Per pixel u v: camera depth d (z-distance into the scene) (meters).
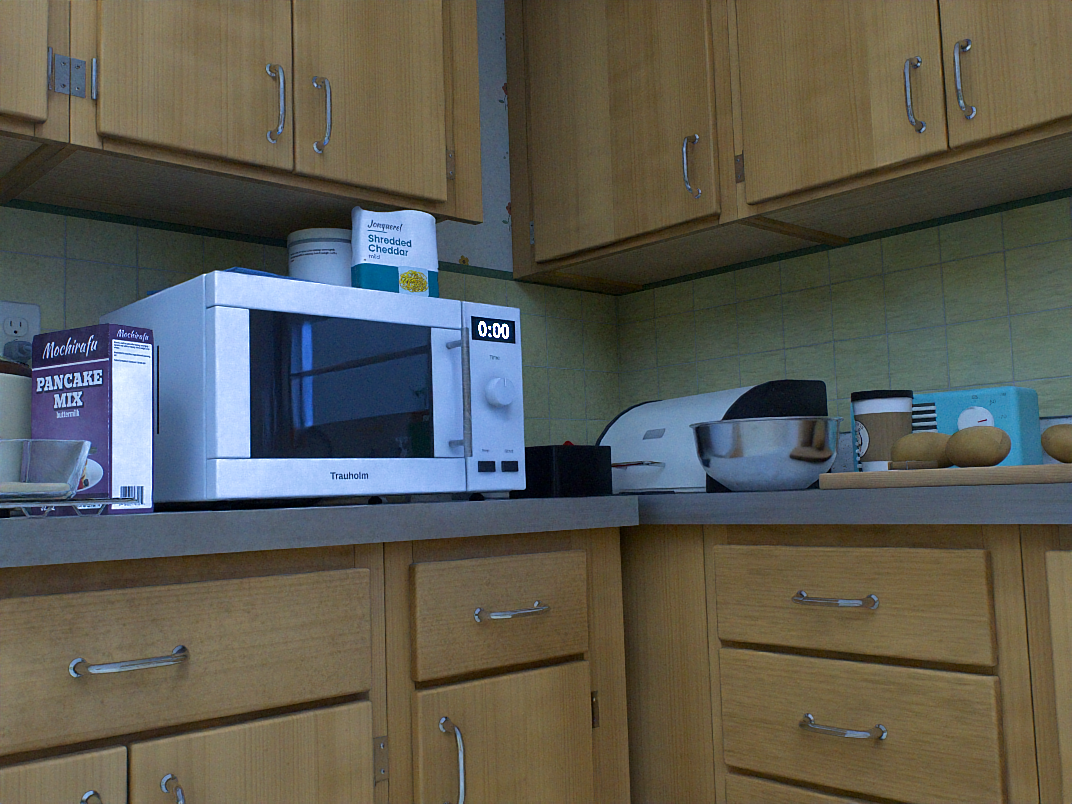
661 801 1.479
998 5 1.425
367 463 1.377
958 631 1.149
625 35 1.944
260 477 1.273
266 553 1.110
